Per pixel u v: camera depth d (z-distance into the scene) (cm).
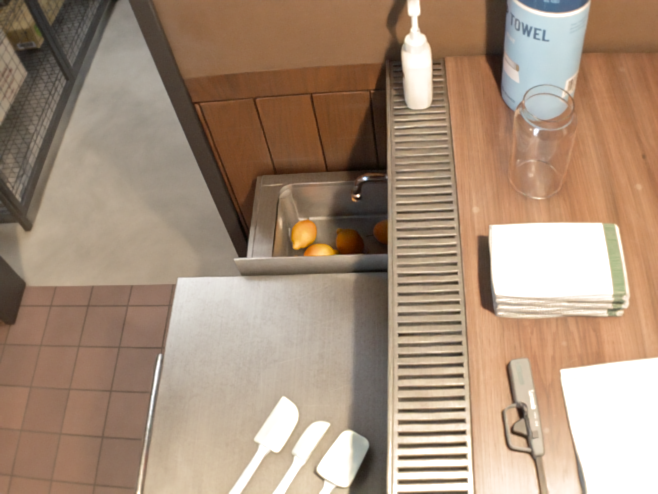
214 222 244.3
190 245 240.0
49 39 264.6
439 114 119.8
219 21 119.0
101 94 293.9
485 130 111.9
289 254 156.3
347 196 153.8
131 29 318.5
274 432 108.4
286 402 111.5
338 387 112.5
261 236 144.2
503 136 110.7
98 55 310.9
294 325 120.1
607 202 100.7
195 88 133.4
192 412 113.2
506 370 88.3
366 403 110.2
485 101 115.6
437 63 125.3
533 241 90.7
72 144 278.5
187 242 241.0
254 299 124.1
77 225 252.8
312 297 122.8
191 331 122.1
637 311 90.0
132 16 324.9
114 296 232.2
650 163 103.7
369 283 122.8
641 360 85.4
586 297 85.7
